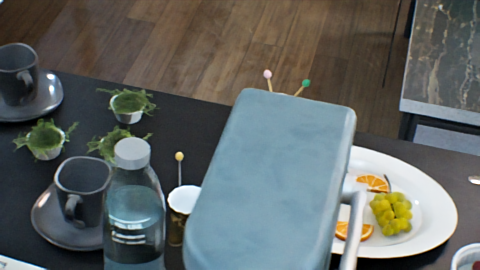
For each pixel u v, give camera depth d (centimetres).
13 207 140.9
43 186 144.8
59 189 132.1
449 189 150.5
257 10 357.7
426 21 217.4
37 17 343.8
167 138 155.6
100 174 138.4
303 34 347.0
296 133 89.5
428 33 213.5
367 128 306.2
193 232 78.7
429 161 155.6
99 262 133.5
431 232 139.6
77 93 163.4
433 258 138.5
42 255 133.8
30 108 158.2
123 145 112.8
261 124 90.2
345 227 140.2
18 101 157.3
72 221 131.2
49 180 145.9
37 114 156.3
